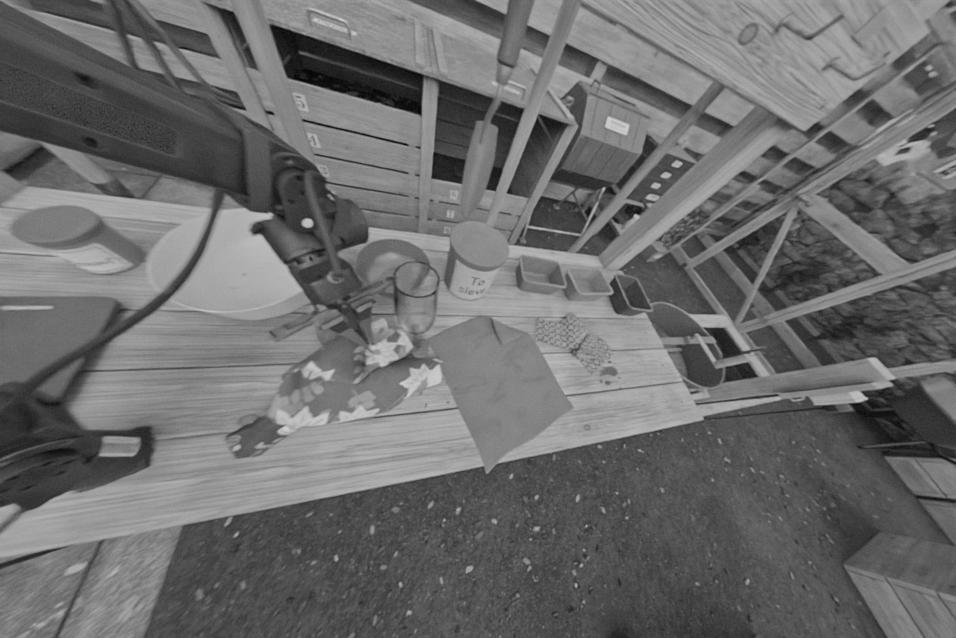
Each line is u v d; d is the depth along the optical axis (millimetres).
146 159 132
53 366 172
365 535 877
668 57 1603
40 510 227
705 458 1478
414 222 1642
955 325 1917
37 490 183
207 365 324
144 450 259
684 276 2628
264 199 189
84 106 108
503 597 896
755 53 281
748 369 1470
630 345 582
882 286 1482
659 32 256
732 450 1572
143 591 683
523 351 481
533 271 601
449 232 1764
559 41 323
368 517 904
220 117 158
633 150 1544
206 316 352
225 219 363
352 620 767
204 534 771
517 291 564
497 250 425
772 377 813
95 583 667
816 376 720
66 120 107
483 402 405
